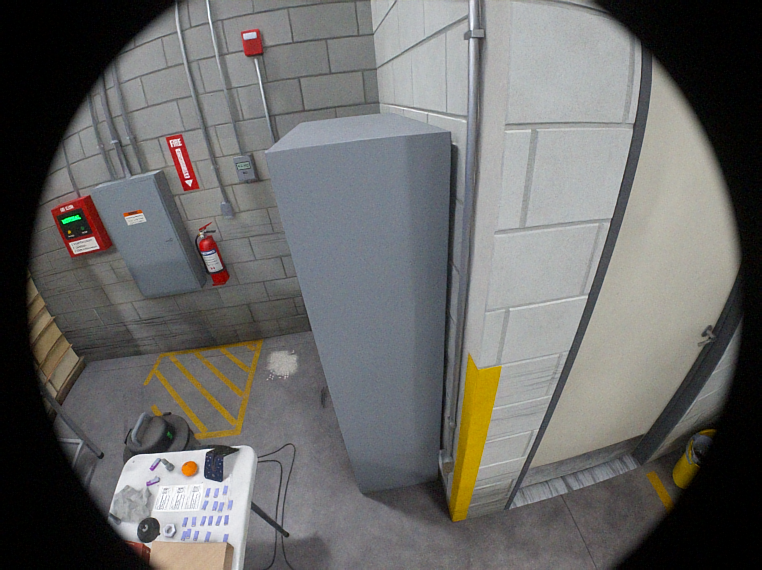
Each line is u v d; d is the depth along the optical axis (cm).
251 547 149.0
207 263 229.5
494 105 54.5
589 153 56.5
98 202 189.6
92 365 274.9
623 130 54.6
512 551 139.5
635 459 167.1
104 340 268.5
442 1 66.9
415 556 142.8
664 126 63.8
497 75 51.1
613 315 96.8
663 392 134.5
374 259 89.7
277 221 234.2
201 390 243.8
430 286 97.8
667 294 95.9
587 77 48.7
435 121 91.0
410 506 163.9
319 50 178.0
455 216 87.0
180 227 218.0
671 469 156.2
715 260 91.3
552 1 41.6
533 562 133.5
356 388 119.2
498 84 51.5
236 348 283.9
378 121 109.7
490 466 122.3
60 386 234.4
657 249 84.3
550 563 131.6
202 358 275.5
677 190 74.1
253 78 180.9
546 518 150.1
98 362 278.3
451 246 94.7
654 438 153.0
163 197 198.8
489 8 47.9
